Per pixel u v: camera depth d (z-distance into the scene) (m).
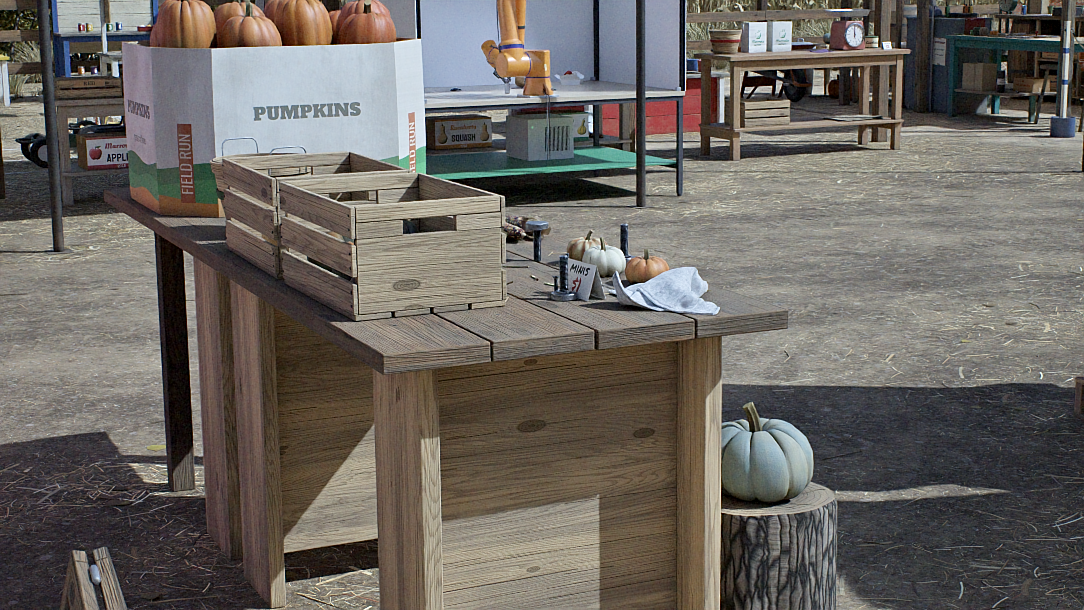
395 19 10.958
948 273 8.703
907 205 11.097
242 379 4.337
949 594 4.329
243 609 4.286
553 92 11.544
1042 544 4.689
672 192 11.857
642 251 9.458
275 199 3.701
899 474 5.336
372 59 4.770
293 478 4.367
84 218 10.968
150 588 4.439
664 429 3.515
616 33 12.345
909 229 10.121
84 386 6.582
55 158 9.563
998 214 10.662
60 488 5.299
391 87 4.804
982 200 11.280
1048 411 6.051
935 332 7.342
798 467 3.549
